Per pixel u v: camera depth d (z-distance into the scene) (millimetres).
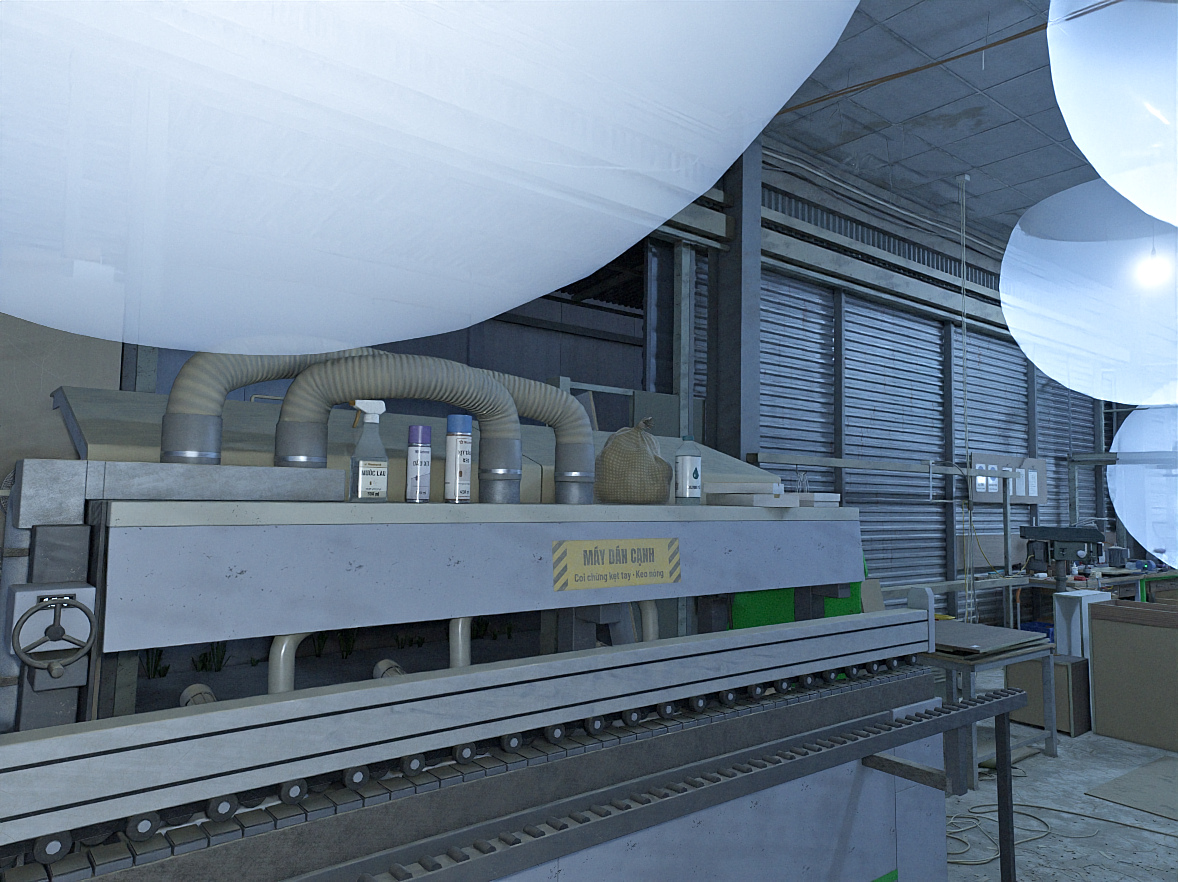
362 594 1879
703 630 3113
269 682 1896
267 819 1660
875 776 2973
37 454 2707
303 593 1796
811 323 6750
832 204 6573
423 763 1875
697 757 2423
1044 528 7000
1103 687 5721
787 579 2865
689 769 2379
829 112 5686
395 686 1827
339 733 1743
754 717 2593
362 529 1902
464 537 2070
